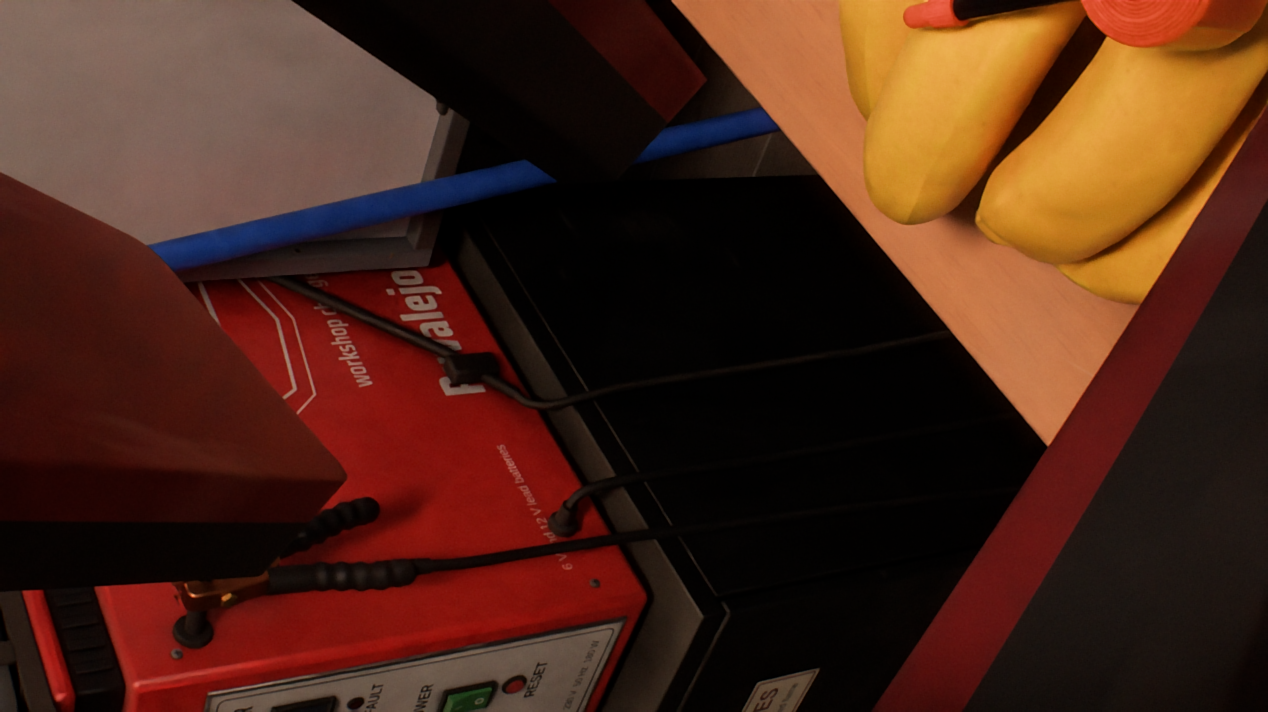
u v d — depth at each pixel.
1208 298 0.060
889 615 1.293
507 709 1.198
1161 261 0.417
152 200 1.223
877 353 1.477
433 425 1.258
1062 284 0.490
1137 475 0.051
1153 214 0.398
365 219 1.225
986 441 1.425
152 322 0.085
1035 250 0.426
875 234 0.559
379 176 1.311
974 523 1.334
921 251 0.541
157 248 1.154
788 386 1.399
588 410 1.296
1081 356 0.485
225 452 0.078
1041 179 0.400
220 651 1.034
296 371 1.257
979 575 0.050
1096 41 0.472
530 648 1.158
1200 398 0.054
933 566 1.281
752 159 2.212
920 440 1.397
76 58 1.113
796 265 1.547
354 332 1.313
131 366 0.077
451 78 0.067
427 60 0.064
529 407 1.292
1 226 0.079
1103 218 0.398
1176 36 0.331
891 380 1.452
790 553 1.240
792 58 0.591
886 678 1.367
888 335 1.504
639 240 1.499
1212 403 0.053
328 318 1.316
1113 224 0.399
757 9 0.606
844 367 1.445
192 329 0.090
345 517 1.080
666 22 2.317
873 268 1.584
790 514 1.228
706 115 2.295
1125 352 0.059
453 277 1.407
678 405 1.335
